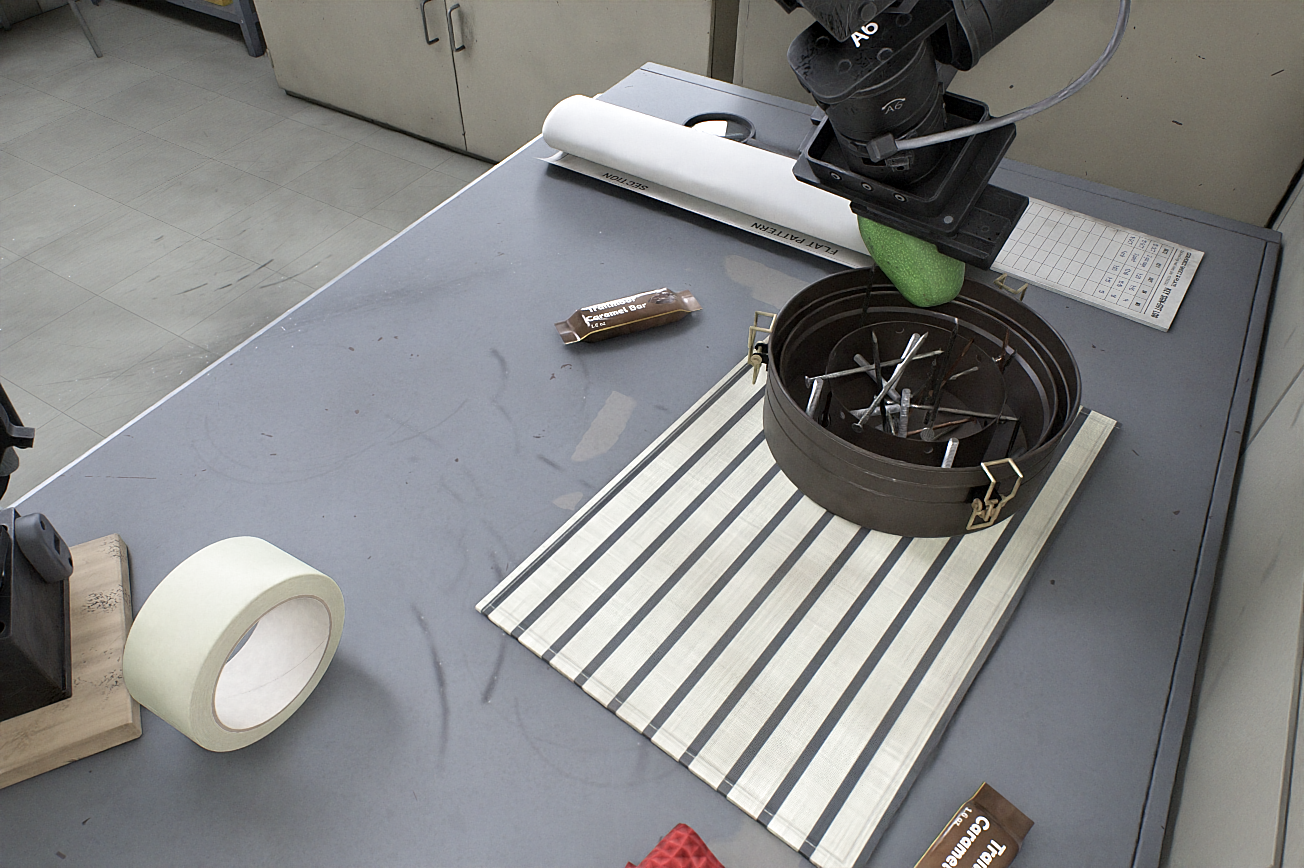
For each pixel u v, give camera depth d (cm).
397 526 61.9
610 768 50.2
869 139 45.6
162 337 214.2
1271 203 97.3
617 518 62.0
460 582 58.7
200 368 206.7
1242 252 85.9
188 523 61.9
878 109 43.2
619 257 84.3
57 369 205.9
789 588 58.1
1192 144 97.8
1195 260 84.2
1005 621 56.6
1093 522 62.7
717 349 75.2
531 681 53.8
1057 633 56.5
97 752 50.3
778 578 58.7
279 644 53.3
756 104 106.3
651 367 73.6
